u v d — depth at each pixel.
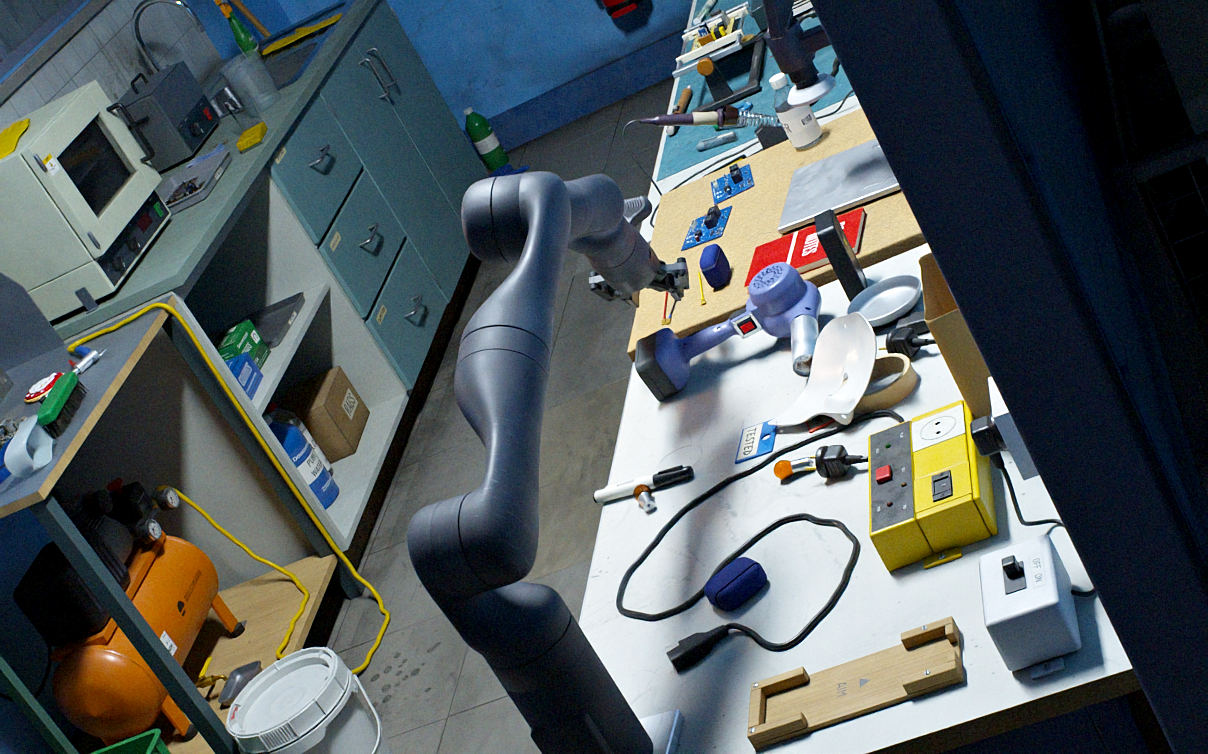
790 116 2.988
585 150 6.539
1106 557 1.491
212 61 6.140
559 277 1.966
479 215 1.983
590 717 1.794
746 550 2.111
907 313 2.394
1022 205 1.353
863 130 2.968
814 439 2.241
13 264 4.269
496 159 6.832
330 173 5.181
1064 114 1.978
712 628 2.012
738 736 1.832
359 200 5.289
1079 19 3.197
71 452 3.645
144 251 4.524
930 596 1.870
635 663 2.029
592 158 6.428
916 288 2.420
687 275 2.542
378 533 4.749
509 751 3.631
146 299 4.246
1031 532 1.877
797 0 3.876
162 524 4.553
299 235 4.945
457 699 3.887
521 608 1.773
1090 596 1.748
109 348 4.078
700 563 2.136
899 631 1.846
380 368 5.117
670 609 2.072
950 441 1.993
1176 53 2.236
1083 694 1.658
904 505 1.933
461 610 1.752
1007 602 1.695
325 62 5.384
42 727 3.719
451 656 4.049
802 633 1.914
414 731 3.865
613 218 2.294
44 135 4.193
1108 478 1.456
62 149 4.238
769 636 1.948
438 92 6.164
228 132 5.199
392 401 5.142
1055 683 1.671
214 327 5.111
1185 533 1.508
